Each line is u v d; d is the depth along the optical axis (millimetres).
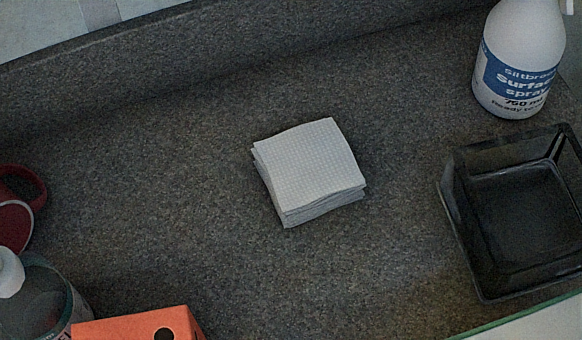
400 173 597
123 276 553
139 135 635
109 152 625
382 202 581
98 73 604
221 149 621
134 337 430
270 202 587
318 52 682
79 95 618
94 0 552
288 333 519
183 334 431
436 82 654
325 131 580
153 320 437
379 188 589
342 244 561
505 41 550
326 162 561
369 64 670
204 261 558
